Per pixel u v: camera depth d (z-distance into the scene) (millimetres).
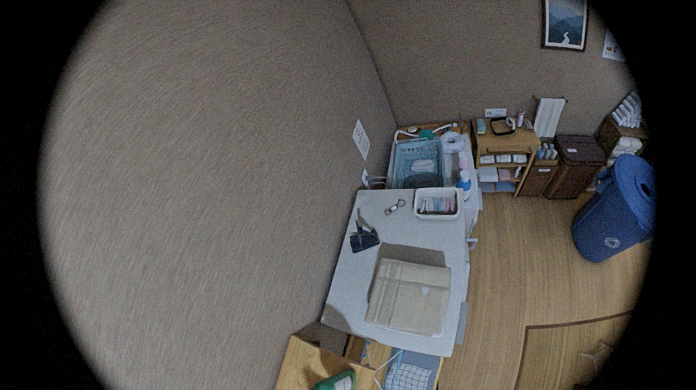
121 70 144
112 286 144
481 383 831
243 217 413
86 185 122
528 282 1105
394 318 444
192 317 269
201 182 323
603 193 618
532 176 1249
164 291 231
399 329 432
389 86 1394
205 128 323
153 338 183
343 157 832
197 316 279
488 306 1194
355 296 633
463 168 866
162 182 250
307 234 618
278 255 504
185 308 261
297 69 561
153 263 223
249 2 347
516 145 1084
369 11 907
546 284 996
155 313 204
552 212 1253
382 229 742
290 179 555
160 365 171
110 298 135
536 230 1281
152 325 190
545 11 417
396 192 810
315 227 656
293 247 558
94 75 100
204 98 311
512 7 536
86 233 119
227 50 334
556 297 881
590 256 779
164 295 229
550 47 579
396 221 734
